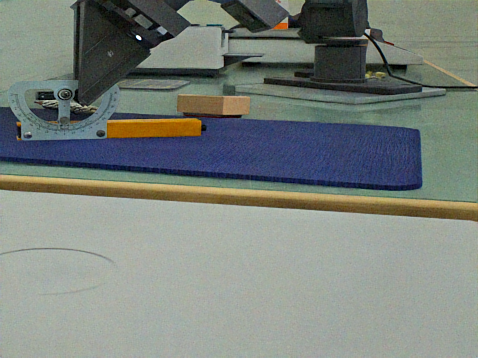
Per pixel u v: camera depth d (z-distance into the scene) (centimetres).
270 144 61.2
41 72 122.8
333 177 49.2
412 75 128.8
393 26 171.1
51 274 32.4
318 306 28.9
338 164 53.4
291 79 103.8
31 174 51.9
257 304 29.1
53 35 127.6
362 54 98.7
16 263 33.8
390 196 45.9
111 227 39.3
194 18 182.2
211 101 75.4
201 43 124.6
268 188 47.9
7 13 108.6
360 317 27.9
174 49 125.9
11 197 45.6
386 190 47.4
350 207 45.4
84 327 27.0
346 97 90.1
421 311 28.4
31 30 117.8
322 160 54.8
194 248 35.9
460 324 27.3
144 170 52.4
